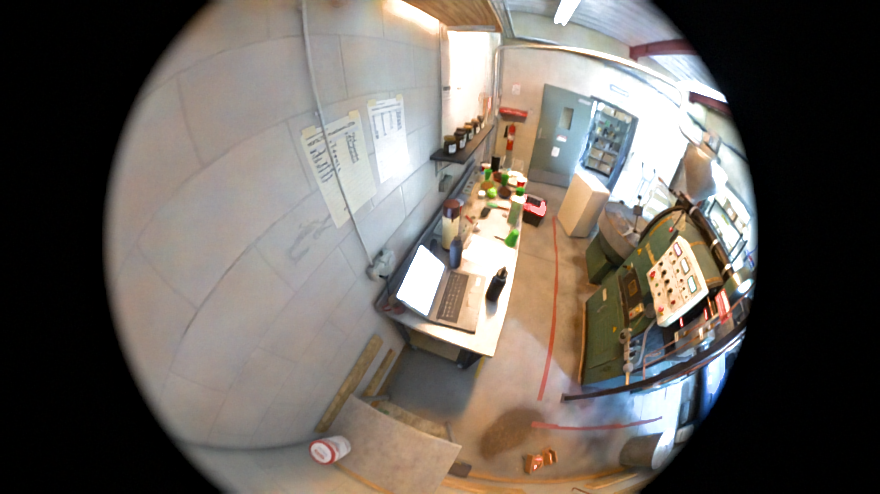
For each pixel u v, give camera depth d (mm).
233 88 143
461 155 989
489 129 1468
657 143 1651
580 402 982
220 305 231
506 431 968
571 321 1587
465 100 1249
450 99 1000
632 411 644
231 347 247
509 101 2930
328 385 643
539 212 2441
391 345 1273
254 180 271
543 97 2355
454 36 733
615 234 1342
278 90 231
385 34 377
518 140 3419
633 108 1620
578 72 1851
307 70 261
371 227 715
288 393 420
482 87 1601
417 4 333
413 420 976
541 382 1226
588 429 748
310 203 430
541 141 2959
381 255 801
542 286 1931
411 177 887
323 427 576
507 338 1575
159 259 93
